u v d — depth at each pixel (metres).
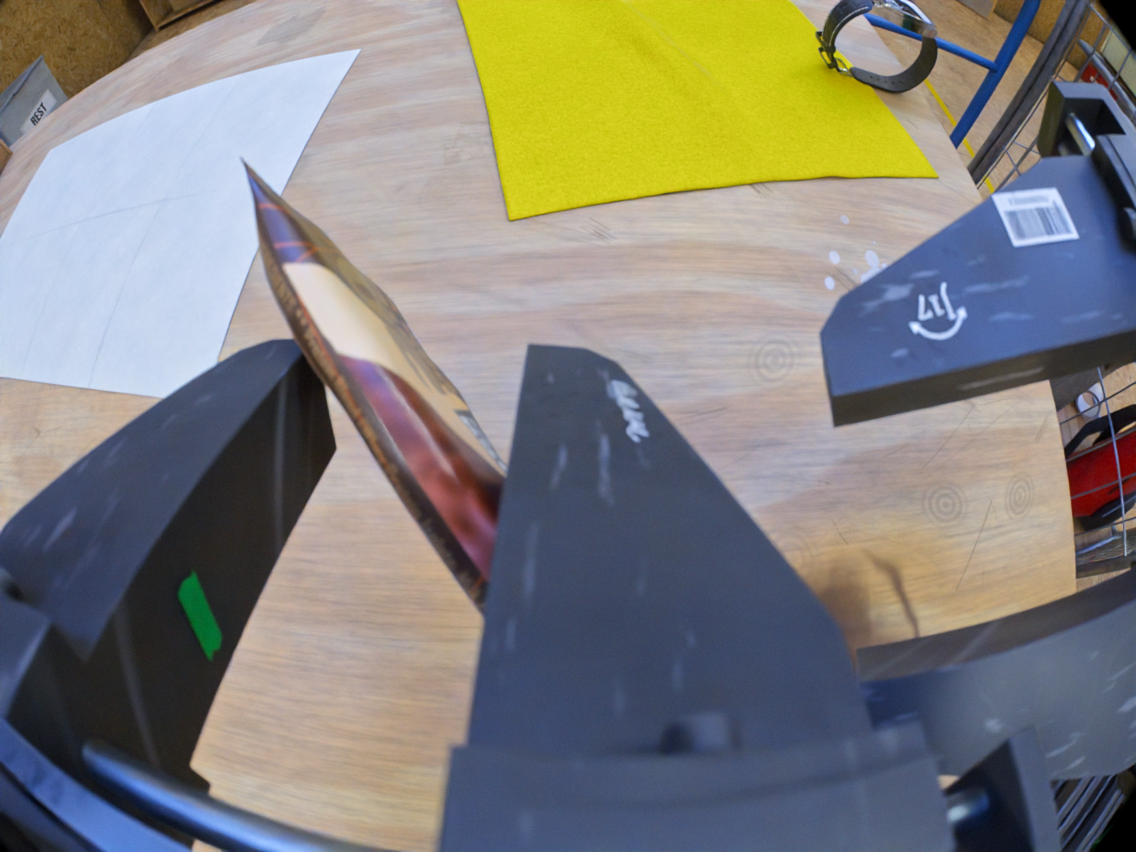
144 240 0.242
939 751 0.050
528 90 0.254
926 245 0.066
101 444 0.063
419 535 0.189
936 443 0.189
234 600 0.065
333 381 0.080
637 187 0.228
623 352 0.206
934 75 1.521
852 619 0.171
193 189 0.250
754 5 0.286
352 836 0.153
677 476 0.064
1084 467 0.735
